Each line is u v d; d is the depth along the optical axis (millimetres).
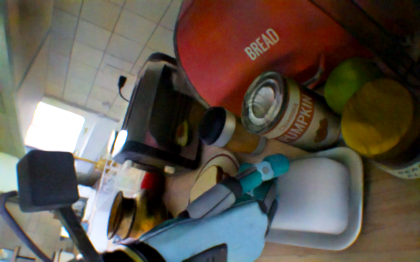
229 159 529
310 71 373
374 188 274
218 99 501
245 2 363
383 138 185
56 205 115
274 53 375
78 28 814
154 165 672
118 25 794
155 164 661
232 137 432
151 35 824
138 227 613
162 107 650
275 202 263
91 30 819
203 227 198
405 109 175
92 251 144
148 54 901
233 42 407
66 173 121
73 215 131
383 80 198
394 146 177
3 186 1906
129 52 900
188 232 192
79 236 136
